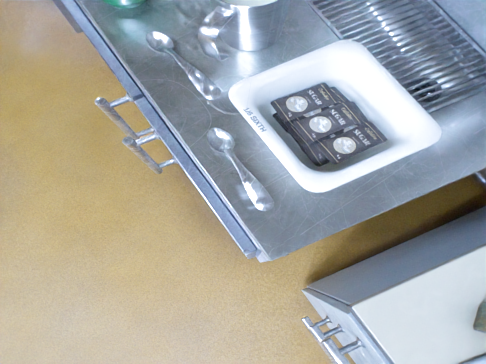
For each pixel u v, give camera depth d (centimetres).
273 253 51.4
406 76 57.4
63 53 160.2
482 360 60.4
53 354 132.9
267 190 53.4
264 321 134.2
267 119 55.4
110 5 60.9
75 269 139.5
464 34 58.6
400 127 51.5
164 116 56.4
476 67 61.2
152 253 140.4
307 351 131.7
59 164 149.0
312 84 55.8
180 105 56.7
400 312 63.5
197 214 143.4
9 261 140.6
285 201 53.0
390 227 141.0
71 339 134.0
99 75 157.6
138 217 143.6
